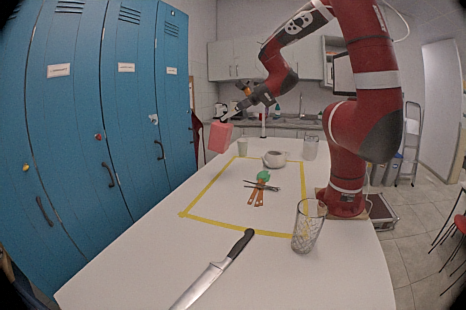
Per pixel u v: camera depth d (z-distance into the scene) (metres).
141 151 0.662
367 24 0.170
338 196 0.498
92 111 0.411
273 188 0.721
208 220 0.532
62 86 0.277
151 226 0.482
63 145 0.313
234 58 1.957
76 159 0.363
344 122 0.339
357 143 0.299
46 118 0.242
